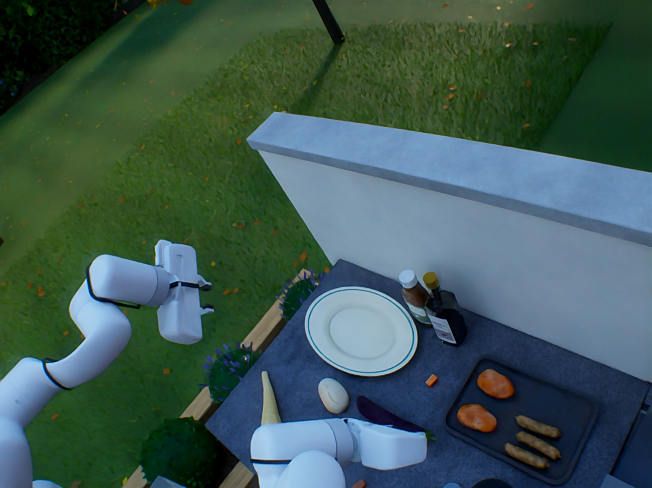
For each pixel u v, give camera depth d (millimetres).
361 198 1151
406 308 1329
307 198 1355
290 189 1382
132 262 829
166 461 1658
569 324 983
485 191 815
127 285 801
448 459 1018
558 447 937
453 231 1002
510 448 952
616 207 684
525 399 1032
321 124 1170
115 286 784
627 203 680
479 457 993
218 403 1841
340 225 1355
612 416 932
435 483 995
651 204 661
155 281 848
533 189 773
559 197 741
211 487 1795
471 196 849
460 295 1214
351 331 1345
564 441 940
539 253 866
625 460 647
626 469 636
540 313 1027
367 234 1288
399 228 1146
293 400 1279
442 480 993
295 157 1174
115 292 790
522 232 852
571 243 786
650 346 851
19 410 730
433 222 1026
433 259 1157
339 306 1411
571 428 950
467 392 1100
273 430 634
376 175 1002
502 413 1033
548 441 953
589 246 761
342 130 1115
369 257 1402
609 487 612
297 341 1406
